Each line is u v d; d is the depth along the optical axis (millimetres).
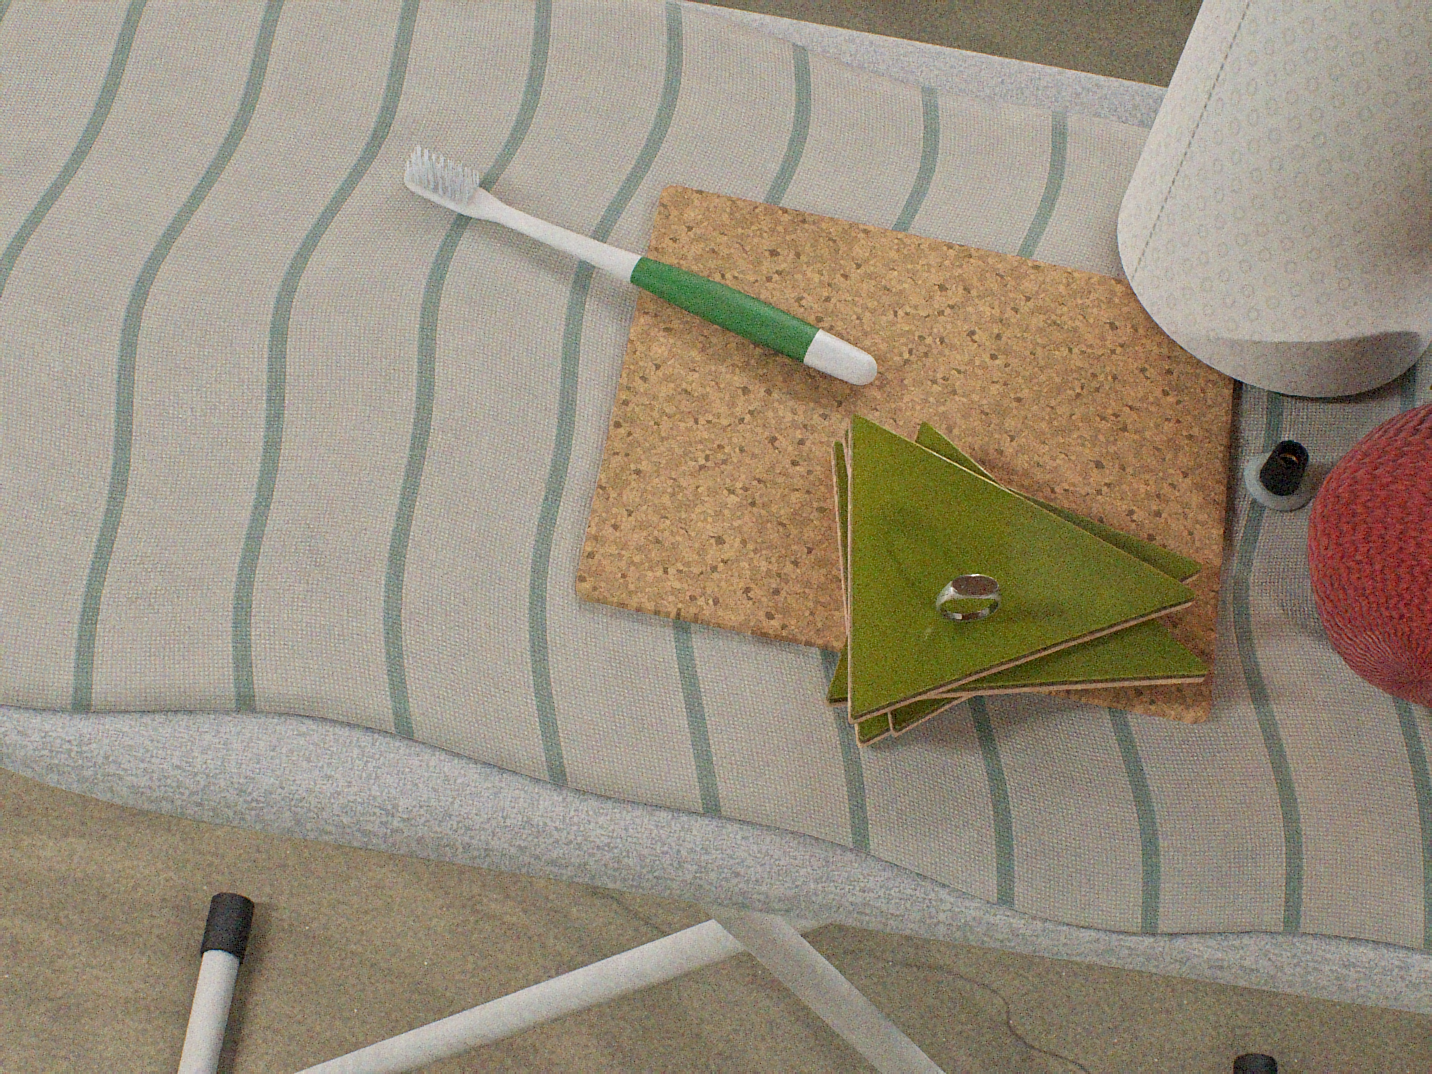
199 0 1086
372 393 1000
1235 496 1031
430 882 1893
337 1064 1647
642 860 922
